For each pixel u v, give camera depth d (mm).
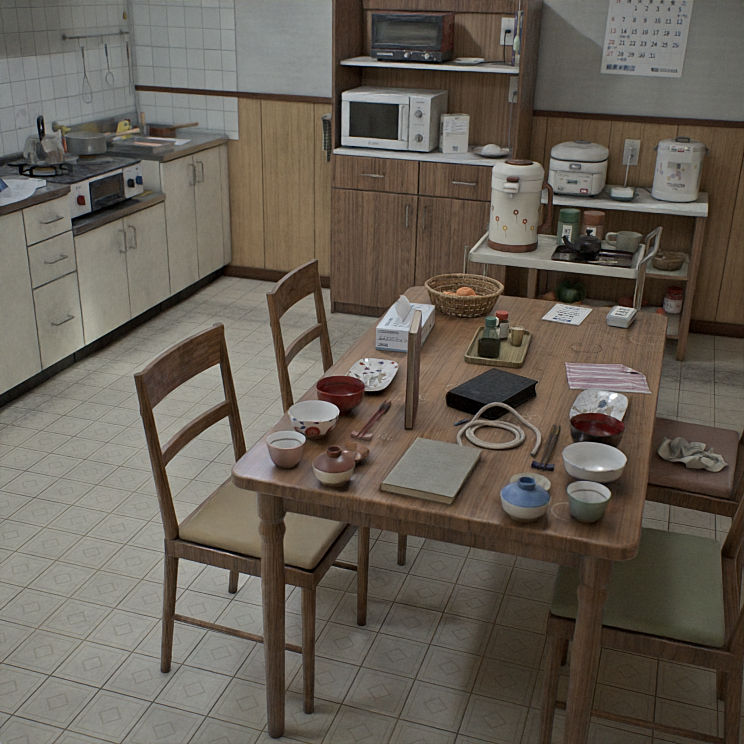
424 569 2967
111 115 5338
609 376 2515
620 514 1872
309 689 2348
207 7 5214
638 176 4832
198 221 5269
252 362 4511
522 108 4553
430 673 2527
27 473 3478
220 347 2531
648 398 2395
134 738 2295
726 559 2300
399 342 2645
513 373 2528
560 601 2075
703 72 4570
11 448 3656
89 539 3085
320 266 5568
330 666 2544
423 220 4768
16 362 3946
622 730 2354
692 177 4464
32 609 2746
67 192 4094
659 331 2855
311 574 2209
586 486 1874
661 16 4538
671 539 2314
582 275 5077
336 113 4793
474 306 2904
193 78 5388
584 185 4512
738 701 2018
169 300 5211
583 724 2002
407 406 2182
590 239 3450
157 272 4924
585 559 1853
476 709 2408
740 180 4690
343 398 2215
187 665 2537
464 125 4762
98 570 2928
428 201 4763
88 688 2451
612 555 1776
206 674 2506
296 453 1994
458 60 4705
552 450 2120
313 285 3113
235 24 5205
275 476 1983
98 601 2785
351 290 5072
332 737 2310
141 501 3311
